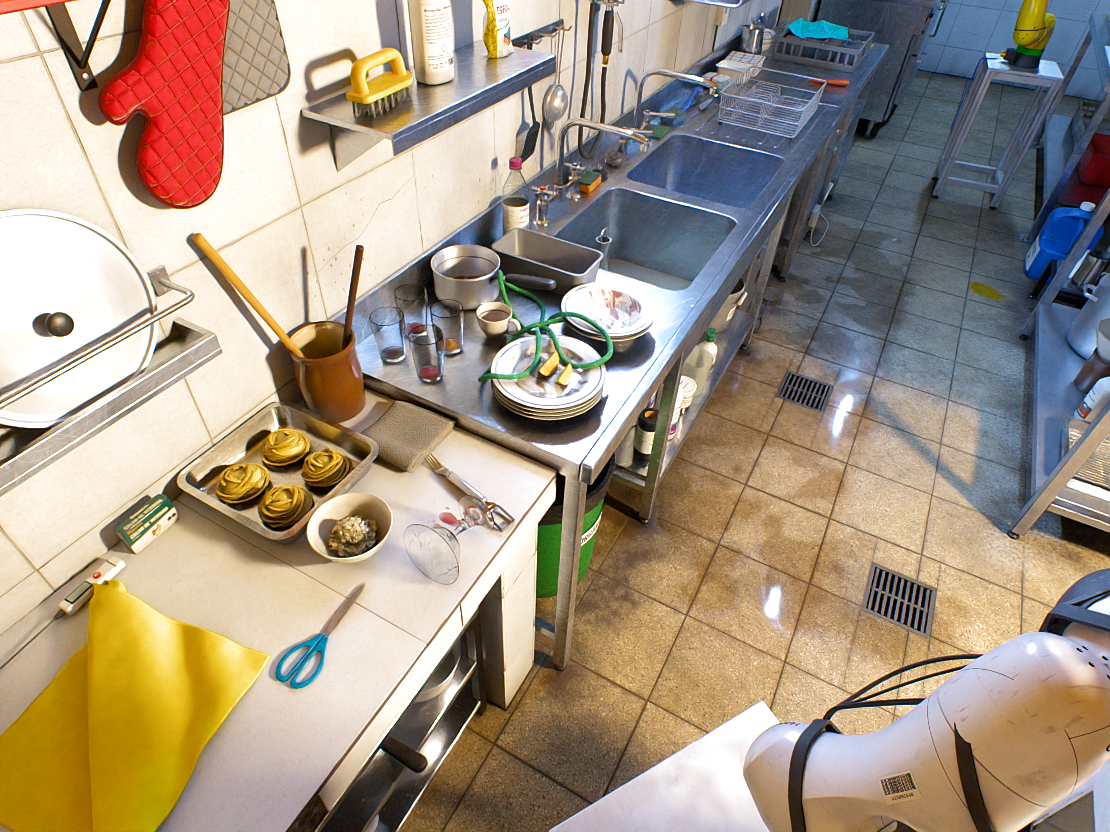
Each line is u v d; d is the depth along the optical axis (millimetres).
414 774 1584
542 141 1960
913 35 4764
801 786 647
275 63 1076
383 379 1432
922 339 3119
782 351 3011
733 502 2352
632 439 2293
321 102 1197
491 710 1790
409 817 1597
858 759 622
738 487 2404
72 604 1047
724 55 3175
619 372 1480
